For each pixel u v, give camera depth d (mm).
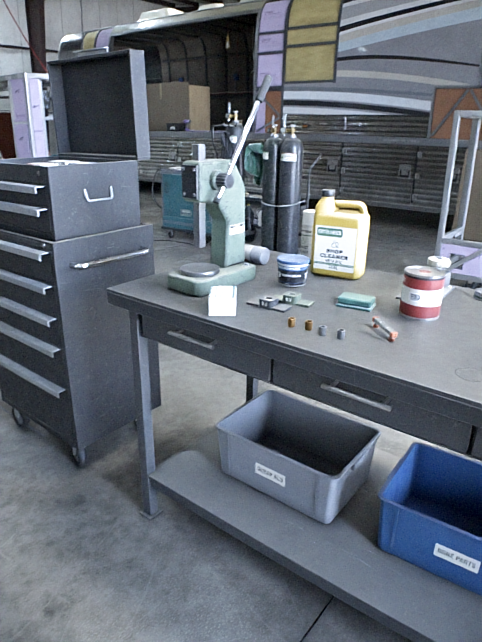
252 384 2230
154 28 9327
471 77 6255
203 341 1425
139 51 1823
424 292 1298
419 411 1065
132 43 12045
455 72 6353
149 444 1765
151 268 2093
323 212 1647
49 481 2049
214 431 2062
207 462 1870
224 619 1473
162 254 5714
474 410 939
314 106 7713
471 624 1239
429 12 6352
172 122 10400
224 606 1515
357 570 1407
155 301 1447
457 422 1017
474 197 6553
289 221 5163
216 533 1800
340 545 1495
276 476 1638
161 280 1644
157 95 10446
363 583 1365
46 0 17925
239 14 8143
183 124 9843
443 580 1371
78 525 1822
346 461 1837
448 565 1347
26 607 1492
